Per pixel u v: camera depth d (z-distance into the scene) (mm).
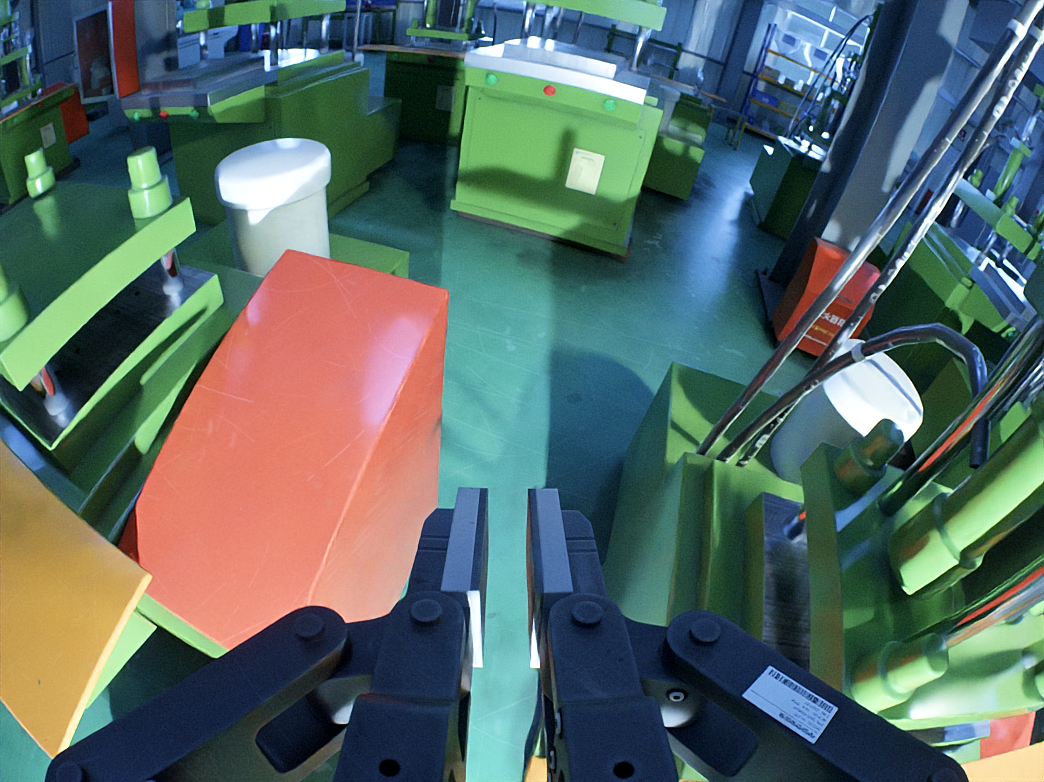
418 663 61
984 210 1646
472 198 2429
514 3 6540
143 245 503
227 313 702
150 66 2427
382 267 1250
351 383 597
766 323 2528
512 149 2180
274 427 558
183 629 627
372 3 6313
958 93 4889
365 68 2228
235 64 1554
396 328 641
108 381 496
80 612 300
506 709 1076
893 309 2390
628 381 1992
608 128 1989
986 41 1999
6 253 420
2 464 360
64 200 536
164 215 523
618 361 2067
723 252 3043
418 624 68
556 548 90
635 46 1799
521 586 1331
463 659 71
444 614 71
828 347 797
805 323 721
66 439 430
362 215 2593
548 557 87
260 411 566
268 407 570
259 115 1743
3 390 427
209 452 532
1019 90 3891
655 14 1621
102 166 2921
